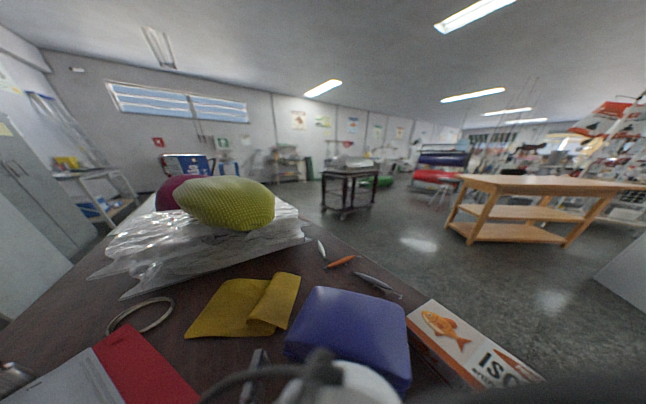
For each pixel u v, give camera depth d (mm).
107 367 196
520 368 176
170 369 196
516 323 1015
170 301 283
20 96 2094
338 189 2744
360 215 2695
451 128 9369
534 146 4842
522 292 1243
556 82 3392
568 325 1008
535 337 939
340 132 5732
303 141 5173
